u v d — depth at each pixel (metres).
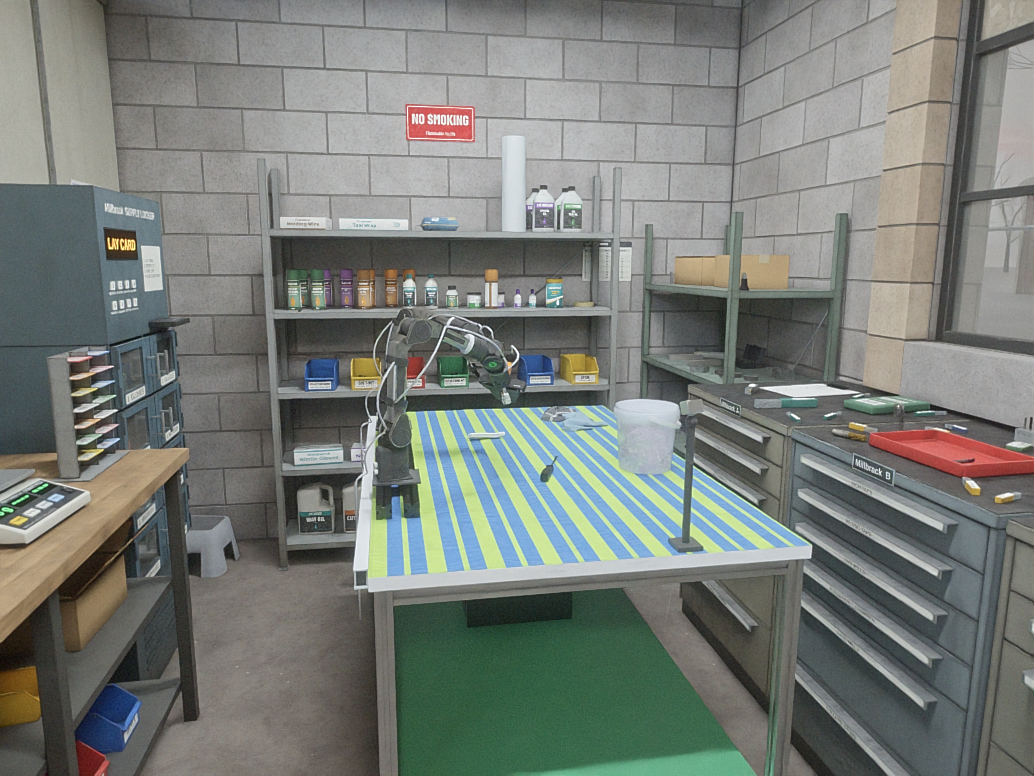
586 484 2.034
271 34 3.471
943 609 1.578
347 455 3.699
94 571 2.110
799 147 3.334
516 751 1.865
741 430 2.418
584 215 3.876
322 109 3.566
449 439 2.542
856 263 2.941
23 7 2.598
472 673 2.217
